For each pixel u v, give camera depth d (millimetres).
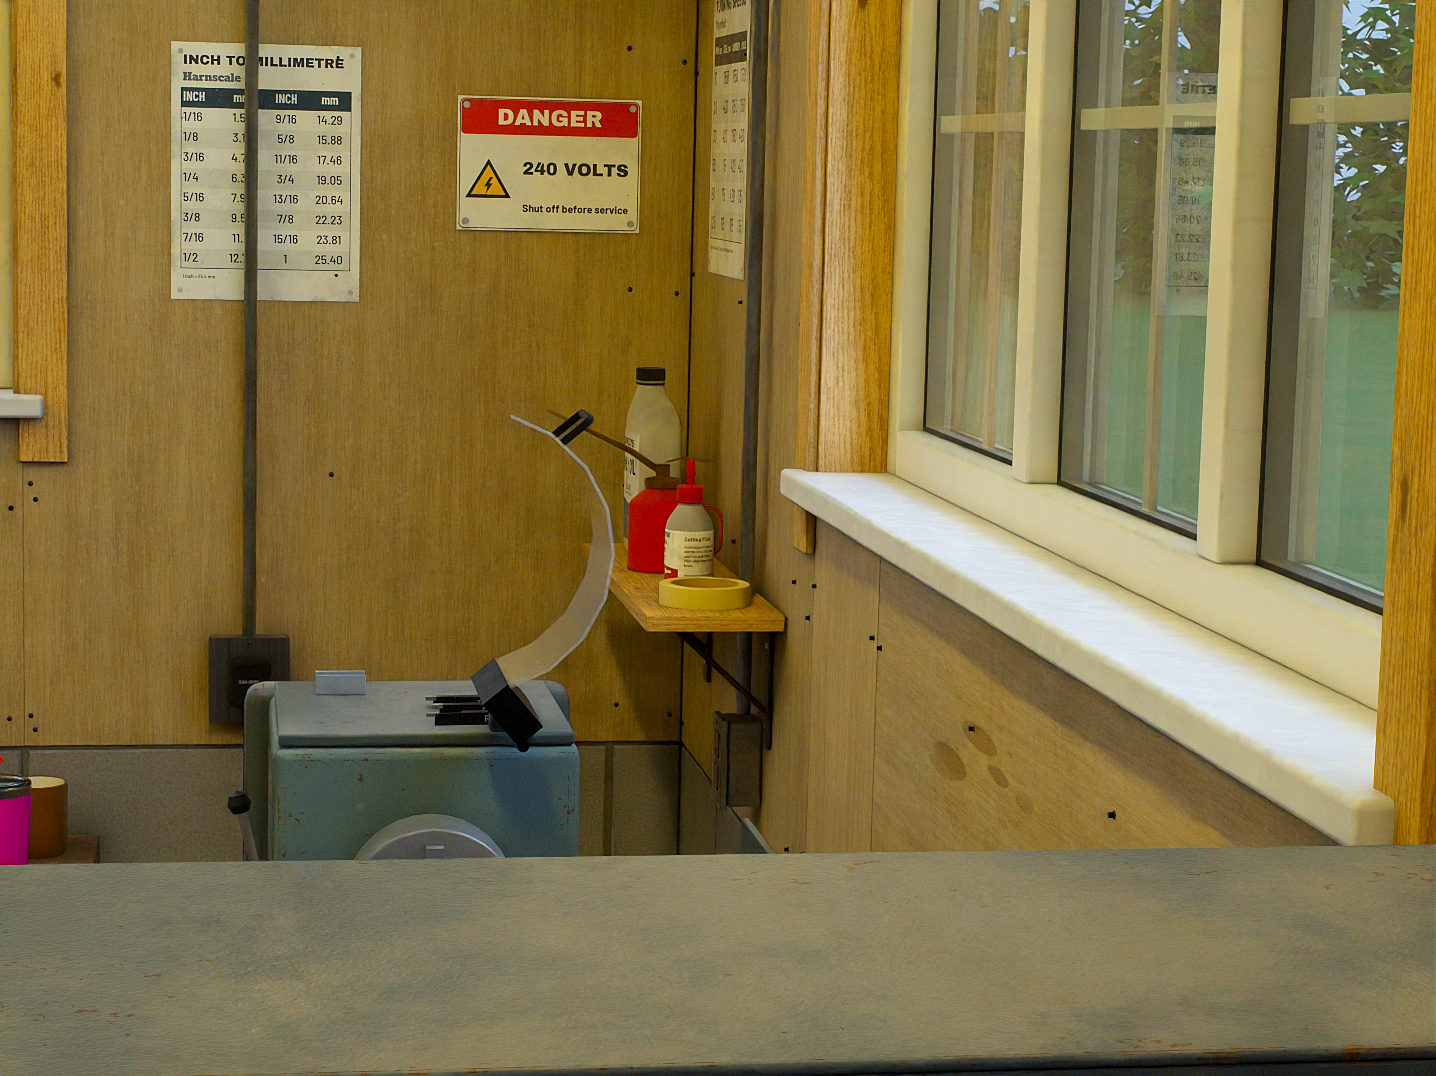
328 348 3934
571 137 3947
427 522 3987
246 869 890
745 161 3577
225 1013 741
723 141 3738
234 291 3902
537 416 3992
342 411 3948
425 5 3896
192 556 3941
